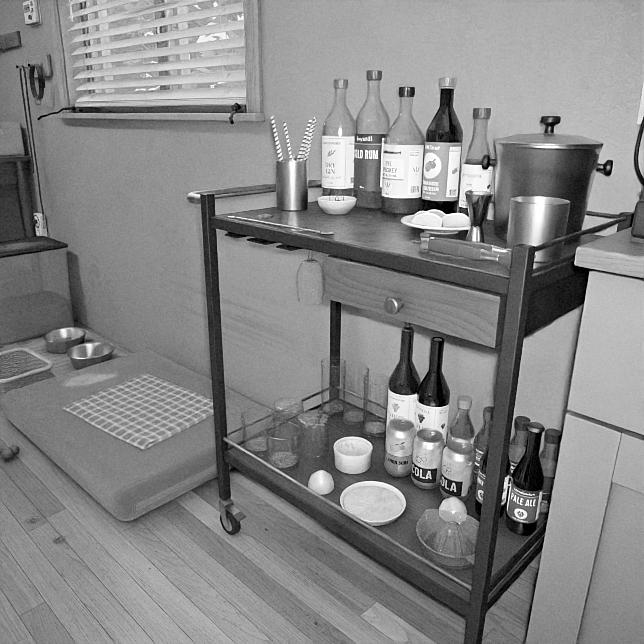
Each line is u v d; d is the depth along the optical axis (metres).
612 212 1.067
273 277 1.795
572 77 1.059
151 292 2.358
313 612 1.246
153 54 2.014
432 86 1.263
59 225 2.854
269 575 1.347
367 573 1.354
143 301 2.424
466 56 1.192
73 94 2.472
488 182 1.134
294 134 1.588
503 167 0.973
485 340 0.816
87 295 2.813
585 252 0.676
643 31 0.962
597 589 0.787
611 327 0.685
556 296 0.913
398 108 1.337
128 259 2.430
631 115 1.006
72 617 1.224
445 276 0.846
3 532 1.471
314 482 1.255
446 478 1.216
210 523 1.516
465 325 0.833
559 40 1.059
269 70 1.596
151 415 1.811
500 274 0.793
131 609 1.247
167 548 1.427
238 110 1.724
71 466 1.623
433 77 1.256
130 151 2.214
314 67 1.482
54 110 2.596
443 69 1.235
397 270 0.912
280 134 1.626
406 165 1.210
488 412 1.237
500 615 1.239
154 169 2.125
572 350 1.184
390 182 1.232
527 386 1.275
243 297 1.928
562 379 1.214
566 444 0.761
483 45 1.161
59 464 1.690
